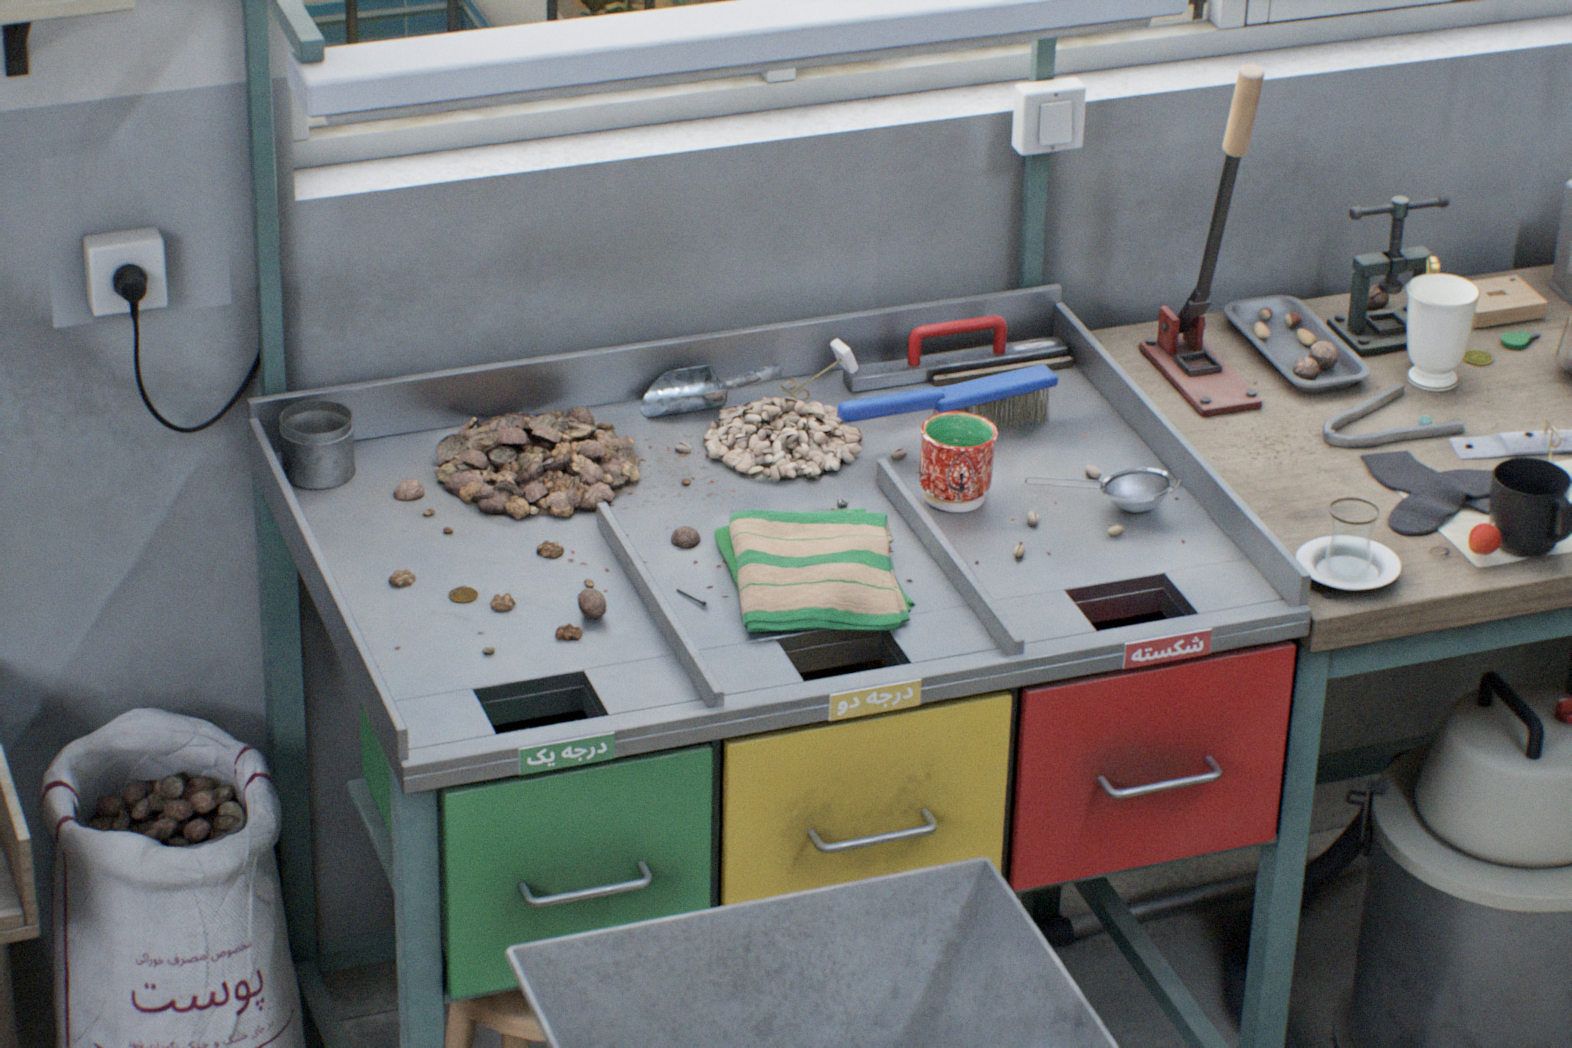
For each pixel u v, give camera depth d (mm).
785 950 2664
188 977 4200
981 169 4465
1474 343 4582
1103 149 4509
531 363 4333
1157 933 4972
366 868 4666
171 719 4348
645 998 2633
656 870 3884
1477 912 4407
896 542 4134
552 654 3919
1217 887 4983
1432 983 4487
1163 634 3954
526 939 3871
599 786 3805
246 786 4250
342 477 4212
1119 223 4570
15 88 4001
